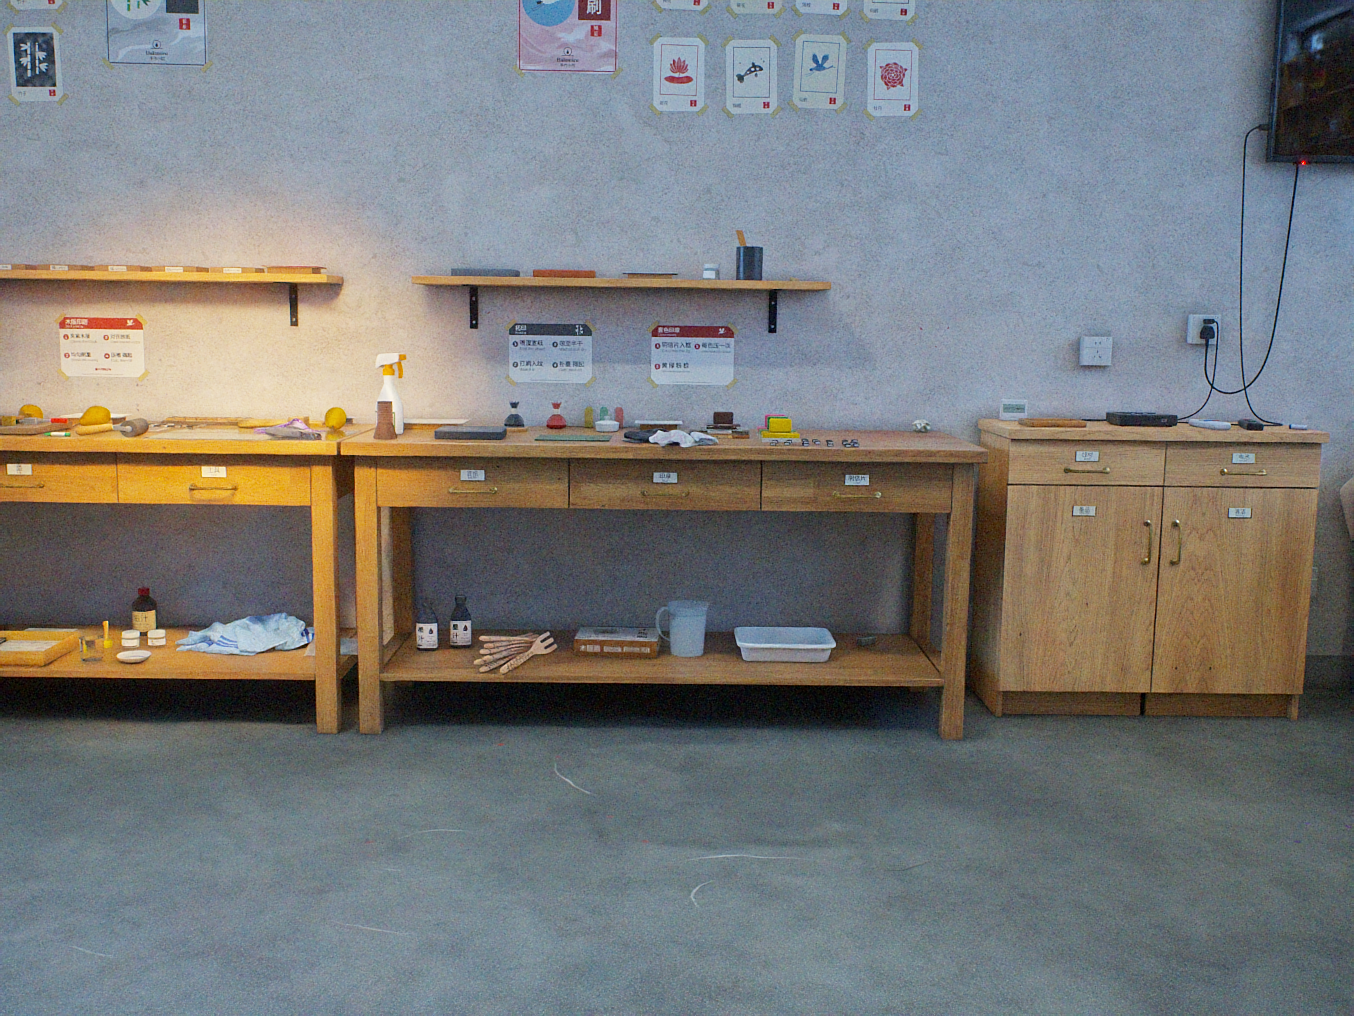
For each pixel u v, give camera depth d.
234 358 4.044
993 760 3.489
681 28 3.928
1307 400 4.099
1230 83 3.968
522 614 4.162
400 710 3.857
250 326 4.032
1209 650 3.839
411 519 4.050
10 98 3.932
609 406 4.077
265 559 4.129
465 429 3.596
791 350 4.060
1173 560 3.798
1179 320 4.062
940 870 2.782
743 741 3.617
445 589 4.149
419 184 3.981
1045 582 3.806
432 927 2.490
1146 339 4.068
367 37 3.922
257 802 3.115
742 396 4.078
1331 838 2.988
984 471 4.042
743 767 3.407
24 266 3.855
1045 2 3.930
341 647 3.864
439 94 3.946
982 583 4.050
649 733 3.676
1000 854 2.871
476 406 4.072
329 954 2.379
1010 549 3.792
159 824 2.972
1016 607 3.815
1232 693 3.909
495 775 3.321
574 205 3.994
